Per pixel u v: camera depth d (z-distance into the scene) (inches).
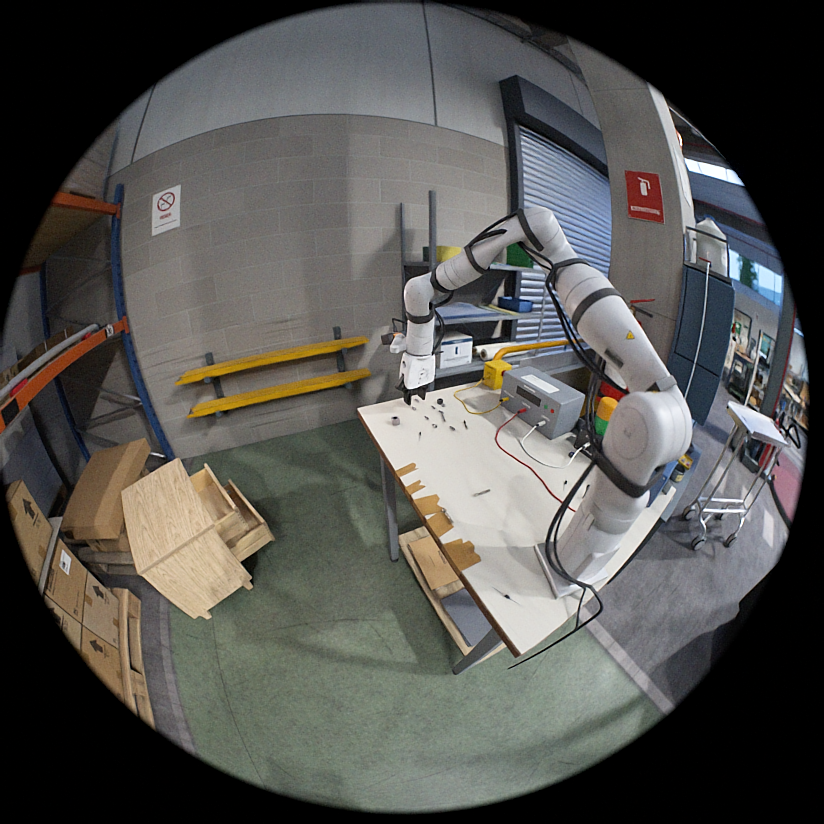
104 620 16.12
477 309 85.28
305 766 11.42
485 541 18.44
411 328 27.79
